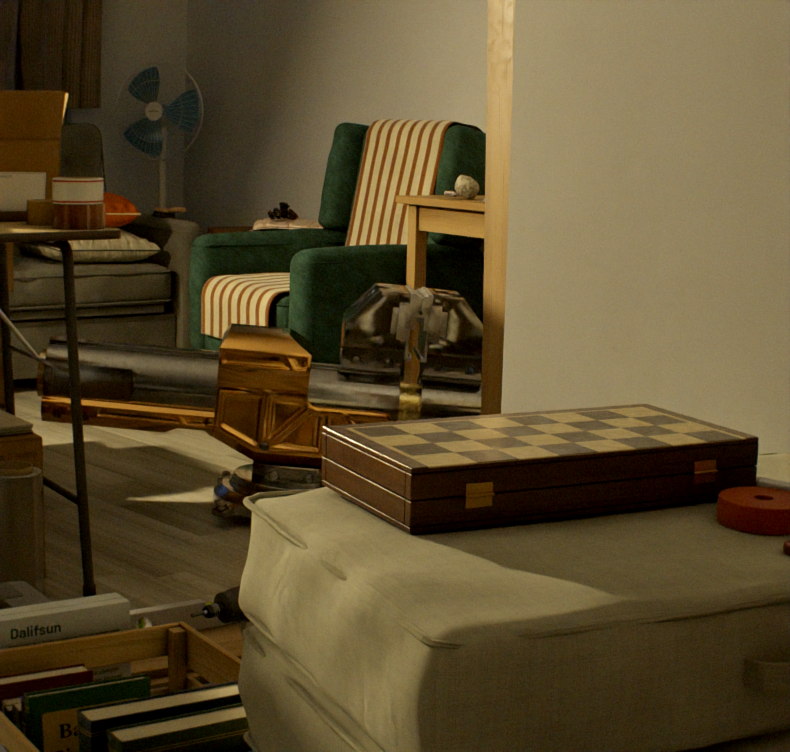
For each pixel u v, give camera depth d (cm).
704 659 119.1
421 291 362.7
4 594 235.5
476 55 482.6
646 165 199.6
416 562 126.6
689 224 195.4
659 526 140.3
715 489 149.4
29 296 507.1
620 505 144.5
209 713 168.7
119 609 206.8
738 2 186.2
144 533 342.8
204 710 168.8
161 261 552.5
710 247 193.3
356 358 356.6
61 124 303.1
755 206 187.6
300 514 144.1
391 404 356.3
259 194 609.8
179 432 457.7
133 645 205.8
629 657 115.7
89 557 292.9
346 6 546.2
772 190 185.6
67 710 176.6
